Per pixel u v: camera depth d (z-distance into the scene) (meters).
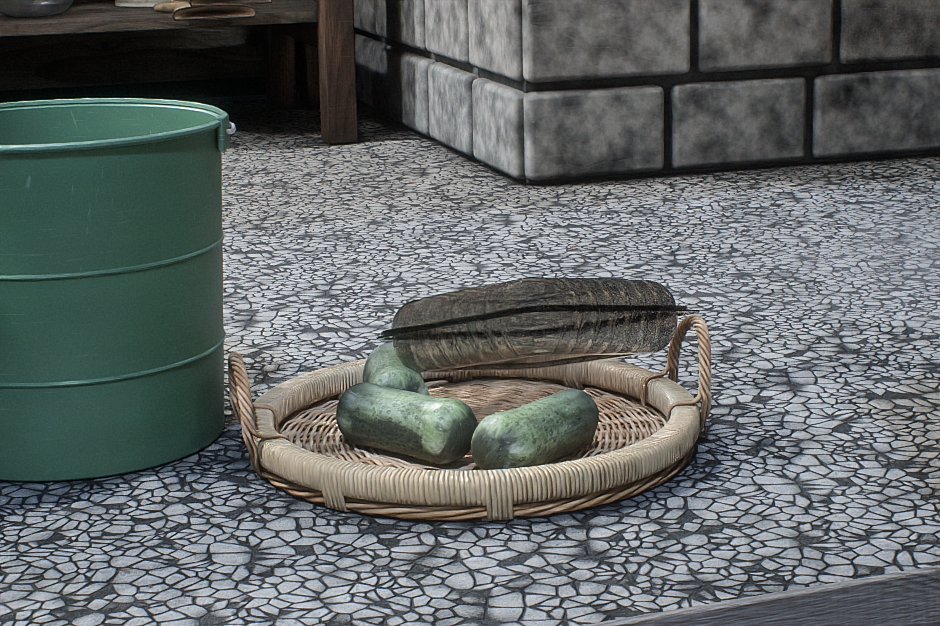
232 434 1.704
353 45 3.389
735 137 3.022
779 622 0.973
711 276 2.295
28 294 1.534
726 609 0.961
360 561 1.389
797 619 0.977
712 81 3.001
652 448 1.513
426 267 2.382
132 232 1.548
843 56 3.049
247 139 3.516
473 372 1.814
